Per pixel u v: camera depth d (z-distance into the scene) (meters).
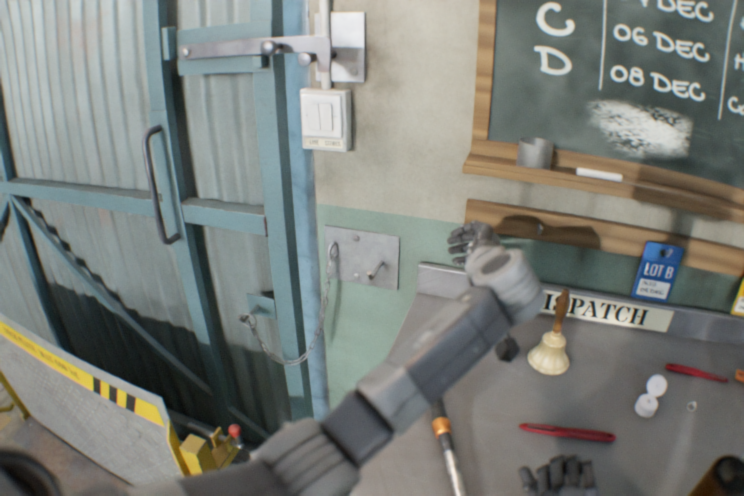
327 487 0.392
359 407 0.443
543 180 0.745
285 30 0.870
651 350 0.822
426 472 0.613
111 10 0.925
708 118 0.648
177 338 1.389
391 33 0.810
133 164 1.109
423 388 0.436
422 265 0.994
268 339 1.235
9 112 1.228
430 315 0.951
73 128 1.142
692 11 0.570
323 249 1.095
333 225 1.054
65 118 1.126
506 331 0.473
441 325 0.463
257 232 1.011
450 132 0.866
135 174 1.123
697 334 0.834
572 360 0.814
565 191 0.841
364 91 0.882
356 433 0.436
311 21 0.845
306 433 0.428
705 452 0.572
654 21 0.611
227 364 1.383
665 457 0.584
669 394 0.708
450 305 0.492
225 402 1.385
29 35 1.044
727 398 0.669
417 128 0.884
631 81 0.681
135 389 0.954
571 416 0.692
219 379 1.334
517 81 0.757
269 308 1.106
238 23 0.788
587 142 0.763
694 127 0.669
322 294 1.162
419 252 1.013
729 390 0.686
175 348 1.449
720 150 0.663
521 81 0.755
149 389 1.652
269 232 1.000
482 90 0.779
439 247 0.991
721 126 0.643
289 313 1.095
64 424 1.355
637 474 0.567
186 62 0.862
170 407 1.666
